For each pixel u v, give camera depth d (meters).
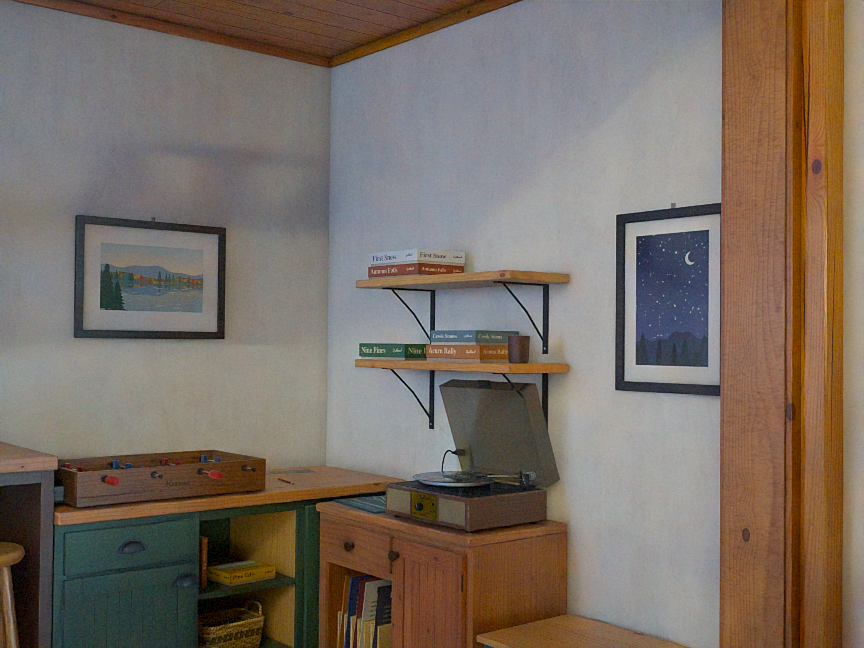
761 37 2.758
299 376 4.486
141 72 4.037
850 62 2.711
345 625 3.765
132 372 4.002
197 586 3.558
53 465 3.212
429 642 3.292
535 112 3.607
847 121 2.714
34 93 3.773
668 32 3.170
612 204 3.328
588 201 3.408
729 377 2.813
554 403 3.508
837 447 2.682
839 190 2.702
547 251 3.548
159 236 4.067
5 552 3.185
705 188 3.053
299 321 4.488
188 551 3.517
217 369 4.235
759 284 2.747
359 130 4.426
